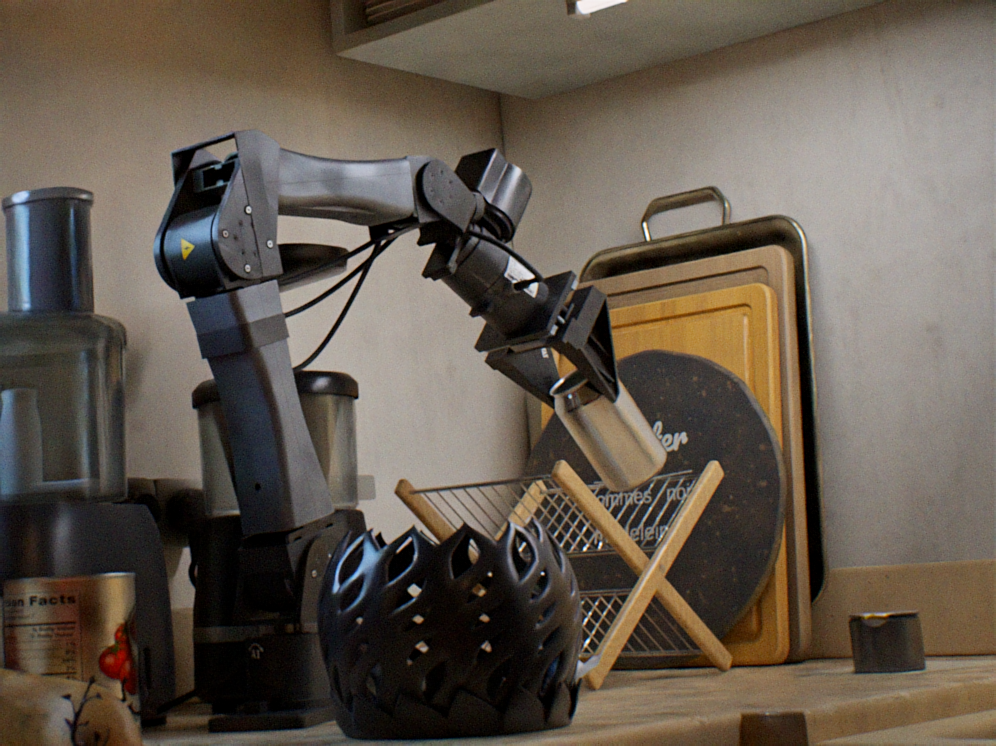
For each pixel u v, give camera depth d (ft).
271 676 4.759
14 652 3.668
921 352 6.320
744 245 6.831
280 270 4.958
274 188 5.005
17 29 6.045
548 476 5.538
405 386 7.006
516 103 7.679
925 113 6.410
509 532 4.091
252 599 4.959
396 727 3.985
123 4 6.393
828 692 4.683
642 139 7.220
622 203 7.251
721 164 6.958
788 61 6.809
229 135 5.017
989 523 6.088
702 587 6.293
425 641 4.505
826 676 5.366
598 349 5.737
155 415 6.124
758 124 6.867
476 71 7.117
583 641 6.129
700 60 7.076
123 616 3.695
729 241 6.857
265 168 4.997
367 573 4.071
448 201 5.511
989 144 6.237
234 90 6.687
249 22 6.812
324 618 4.187
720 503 6.345
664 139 7.148
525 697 3.976
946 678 4.947
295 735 4.330
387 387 6.935
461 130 7.553
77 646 3.625
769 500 6.215
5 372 5.739
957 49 6.355
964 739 4.040
